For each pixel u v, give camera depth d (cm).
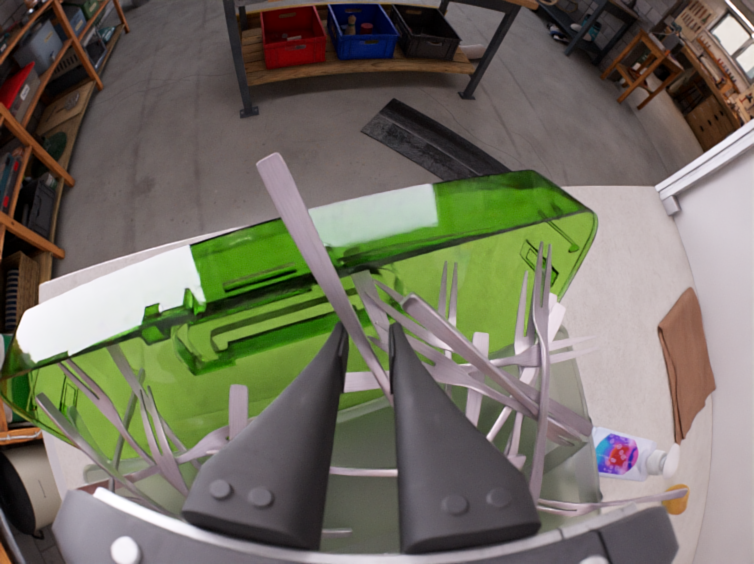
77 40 86.9
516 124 166.3
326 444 7.0
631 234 47.6
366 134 145.1
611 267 44.3
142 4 159.9
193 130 132.8
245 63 127.4
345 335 11.2
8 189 63.4
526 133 165.8
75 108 112.0
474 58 176.1
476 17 202.1
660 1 110.5
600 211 47.1
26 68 57.2
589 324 40.8
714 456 38.7
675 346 42.7
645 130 210.9
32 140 73.7
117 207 117.1
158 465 11.5
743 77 142.9
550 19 240.6
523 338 16.7
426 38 129.5
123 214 117.0
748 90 145.6
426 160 146.3
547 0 219.1
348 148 141.7
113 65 138.0
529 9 236.7
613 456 29.5
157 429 12.2
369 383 14.1
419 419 6.9
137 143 126.5
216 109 137.7
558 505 15.4
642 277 45.6
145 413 12.5
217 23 157.9
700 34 179.3
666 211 52.7
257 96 143.0
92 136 123.1
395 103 153.6
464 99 164.0
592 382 38.6
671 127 238.2
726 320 40.5
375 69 136.8
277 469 5.3
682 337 43.5
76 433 10.0
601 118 193.0
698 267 48.1
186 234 120.1
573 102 189.3
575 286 41.9
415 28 152.0
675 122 249.3
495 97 170.1
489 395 14.3
